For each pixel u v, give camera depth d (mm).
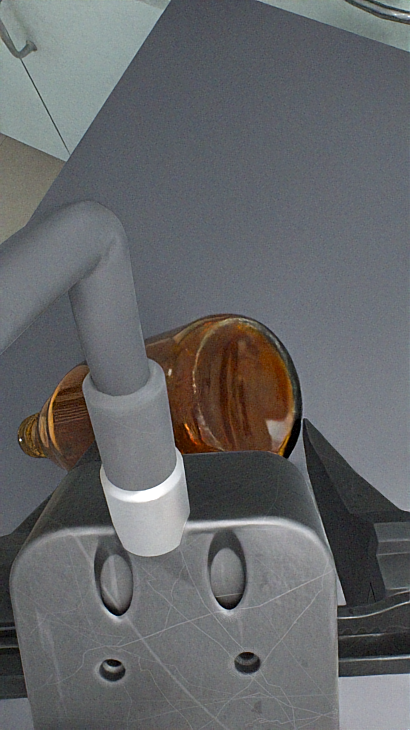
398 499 411
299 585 82
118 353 59
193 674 86
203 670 86
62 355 462
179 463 76
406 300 450
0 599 173
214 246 476
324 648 85
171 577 82
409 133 488
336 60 514
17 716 395
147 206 492
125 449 67
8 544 168
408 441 421
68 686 87
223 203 486
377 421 427
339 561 207
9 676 163
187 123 510
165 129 510
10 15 925
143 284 473
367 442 424
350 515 184
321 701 87
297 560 81
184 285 469
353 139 491
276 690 87
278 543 81
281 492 88
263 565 82
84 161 509
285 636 84
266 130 501
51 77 1034
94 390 65
